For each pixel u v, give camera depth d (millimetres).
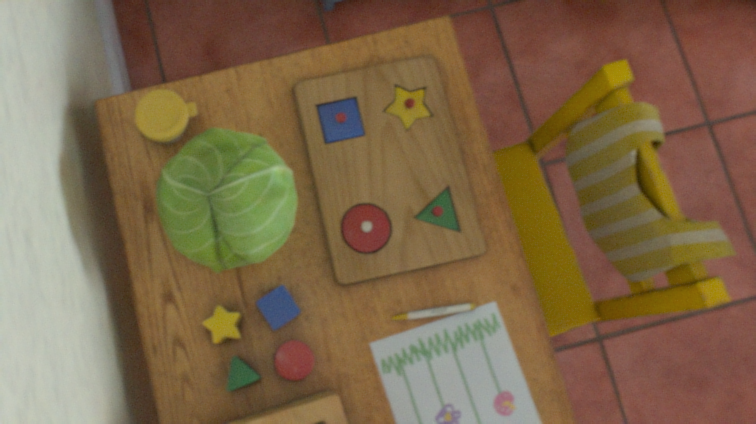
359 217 859
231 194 745
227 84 903
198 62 1420
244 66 907
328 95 888
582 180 982
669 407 1286
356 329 844
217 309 814
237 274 858
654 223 837
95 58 1190
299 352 804
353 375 834
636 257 907
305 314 848
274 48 1424
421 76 892
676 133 1383
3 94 658
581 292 1058
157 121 846
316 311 848
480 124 890
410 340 841
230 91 901
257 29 1432
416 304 849
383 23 1431
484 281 853
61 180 787
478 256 859
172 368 838
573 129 963
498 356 836
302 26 1432
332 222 858
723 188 1361
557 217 1079
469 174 878
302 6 1440
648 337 1309
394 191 865
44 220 689
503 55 1415
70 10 1076
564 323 1050
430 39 912
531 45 1419
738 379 1294
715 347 1305
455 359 836
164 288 855
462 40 1422
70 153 858
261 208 751
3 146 623
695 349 1305
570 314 1052
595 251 1341
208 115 896
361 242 853
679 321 1314
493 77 1407
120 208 874
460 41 1422
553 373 832
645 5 1432
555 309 1054
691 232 804
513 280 853
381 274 846
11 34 732
